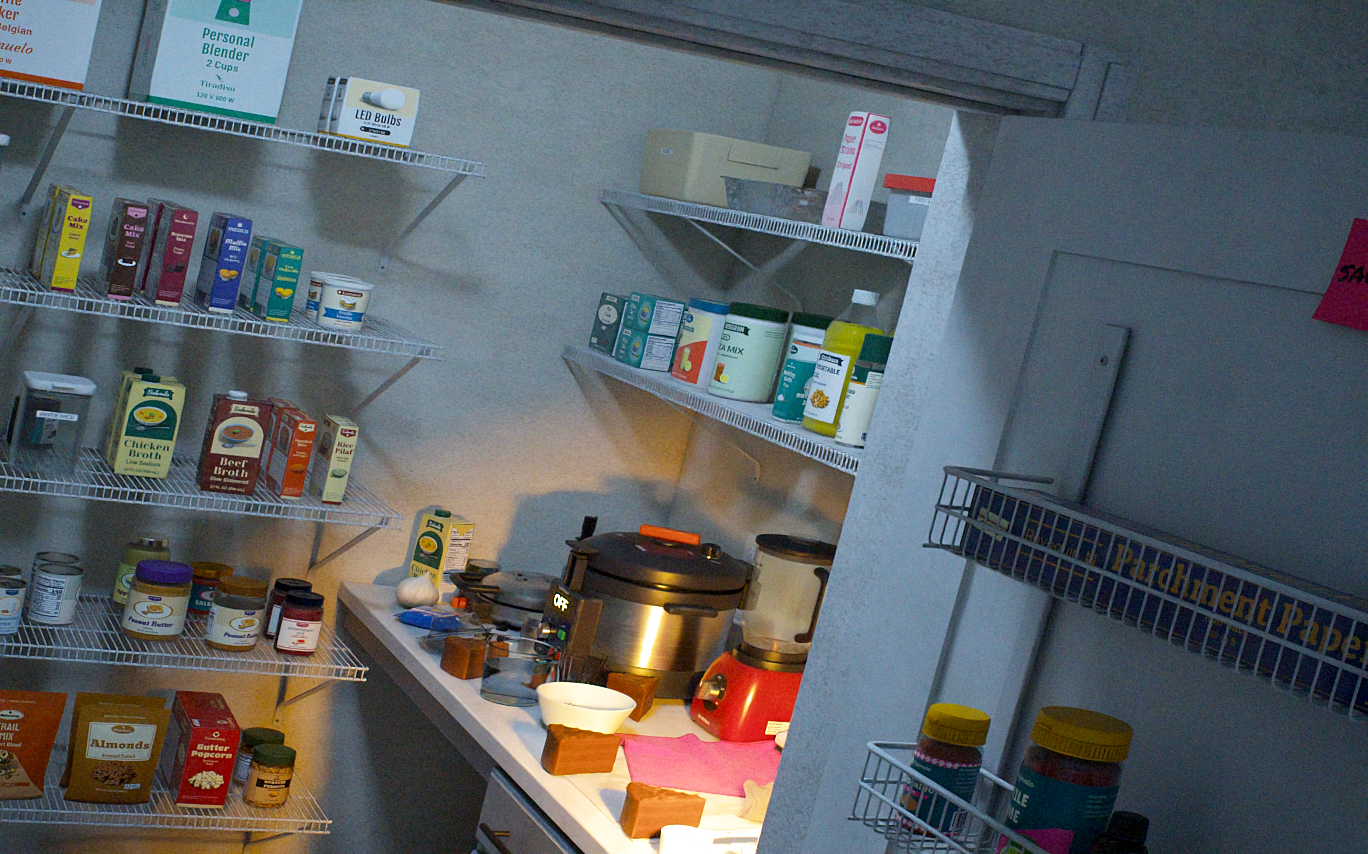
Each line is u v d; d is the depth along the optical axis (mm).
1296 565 1250
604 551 3453
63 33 3313
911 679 1592
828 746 1747
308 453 3529
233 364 3820
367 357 3912
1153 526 1374
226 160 3730
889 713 1612
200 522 3865
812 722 1802
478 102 3879
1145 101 1665
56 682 3832
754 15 1505
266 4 3415
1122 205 1454
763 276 3795
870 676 1645
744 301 4069
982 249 1602
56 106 3600
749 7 1502
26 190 3577
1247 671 1158
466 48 3847
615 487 4166
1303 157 1297
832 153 3834
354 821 4121
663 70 4001
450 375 3982
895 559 1640
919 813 1421
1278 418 1285
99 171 3652
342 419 3607
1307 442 1259
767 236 4025
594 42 3936
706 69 4034
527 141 3932
